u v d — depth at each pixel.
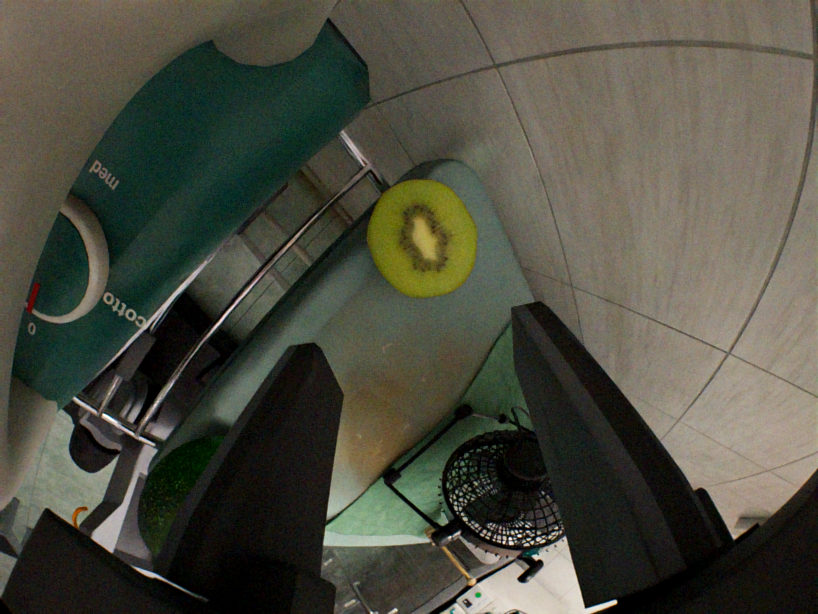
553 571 0.915
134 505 0.250
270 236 0.911
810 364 0.091
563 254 0.291
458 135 0.266
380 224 0.142
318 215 0.169
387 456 0.237
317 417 0.059
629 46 0.099
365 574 0.852
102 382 0.457
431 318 0.212
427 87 0.238
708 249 0.142
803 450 0.109
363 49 0.245
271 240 0.916
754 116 0.069
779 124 0.059
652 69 0.099
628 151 0.149
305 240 0.983
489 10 0.136
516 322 0.065
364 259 0.169
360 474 0.225
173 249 0.080
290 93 0.082
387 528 0.286
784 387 0.123
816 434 0.090
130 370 0.121
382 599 0.746
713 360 0.195
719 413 0.226
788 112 0.052
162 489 0.082
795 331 0.099
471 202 0.200
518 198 0.277
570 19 0.109
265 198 0.121
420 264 0.147
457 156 0.295
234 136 0.076
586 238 0.243
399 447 0.241
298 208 0.936
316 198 0.959
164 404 0.361
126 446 0.290
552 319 0.057
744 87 0.065
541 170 0.224
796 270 0.085
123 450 0.304
